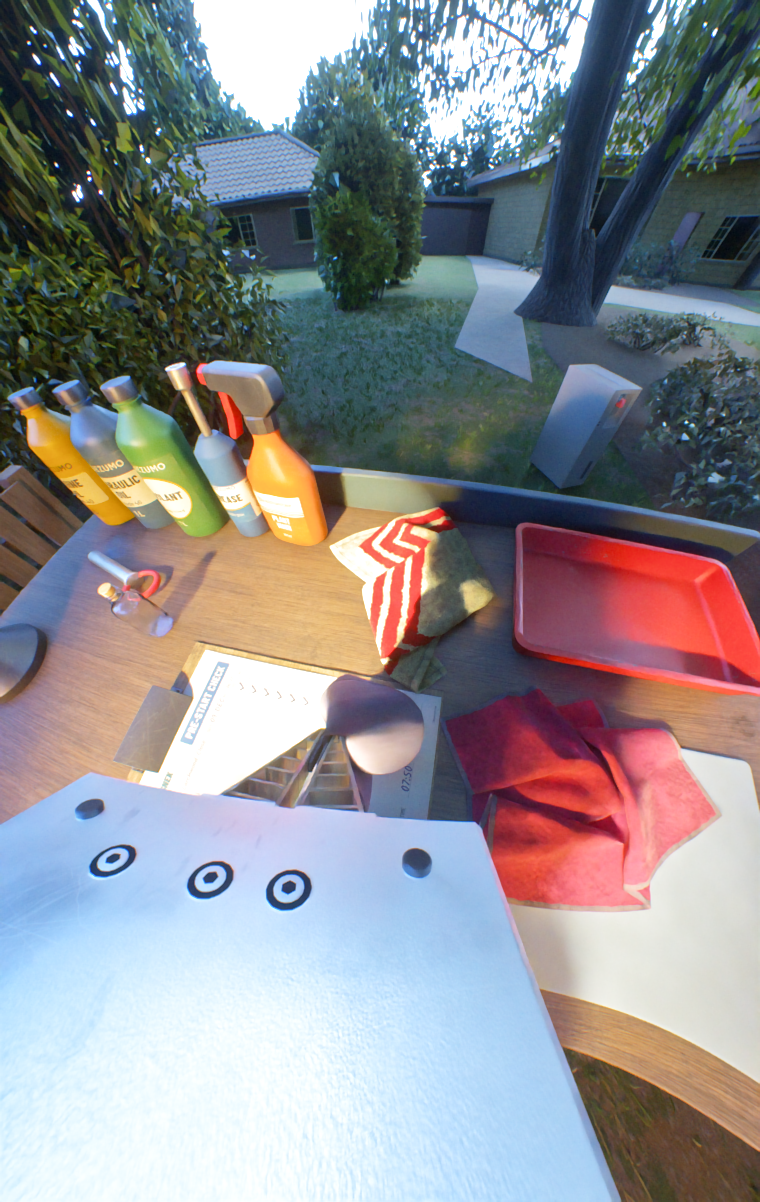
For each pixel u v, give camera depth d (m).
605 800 0.235
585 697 0.312
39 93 0.758
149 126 1.142
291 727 0.299
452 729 0.299
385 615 0.360
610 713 0.303
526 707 0.301
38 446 0.344
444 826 0.063
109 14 0.972
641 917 0.200
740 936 0.187
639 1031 0.166
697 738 0.283
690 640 0.344
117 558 0.446
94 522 0.500
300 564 0.429
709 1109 0.153
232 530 0.473
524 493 0.404
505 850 0.228
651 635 0.350
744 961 0.180
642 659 0.333
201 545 0.456
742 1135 0.151
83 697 0.320
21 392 0.310
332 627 0.370
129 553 0.452
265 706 0.311
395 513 0.486
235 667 0.336
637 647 0.342
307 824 0.062
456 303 5.224
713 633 0.347
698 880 0.210
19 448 1.264
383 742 0.160
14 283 0.825
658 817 0.240
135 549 0.456
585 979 0.181
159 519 0.465
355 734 0.144
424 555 0.370
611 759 0.250
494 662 0.341
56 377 1.072
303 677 0.329
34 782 0.264
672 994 0.172
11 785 0.260
